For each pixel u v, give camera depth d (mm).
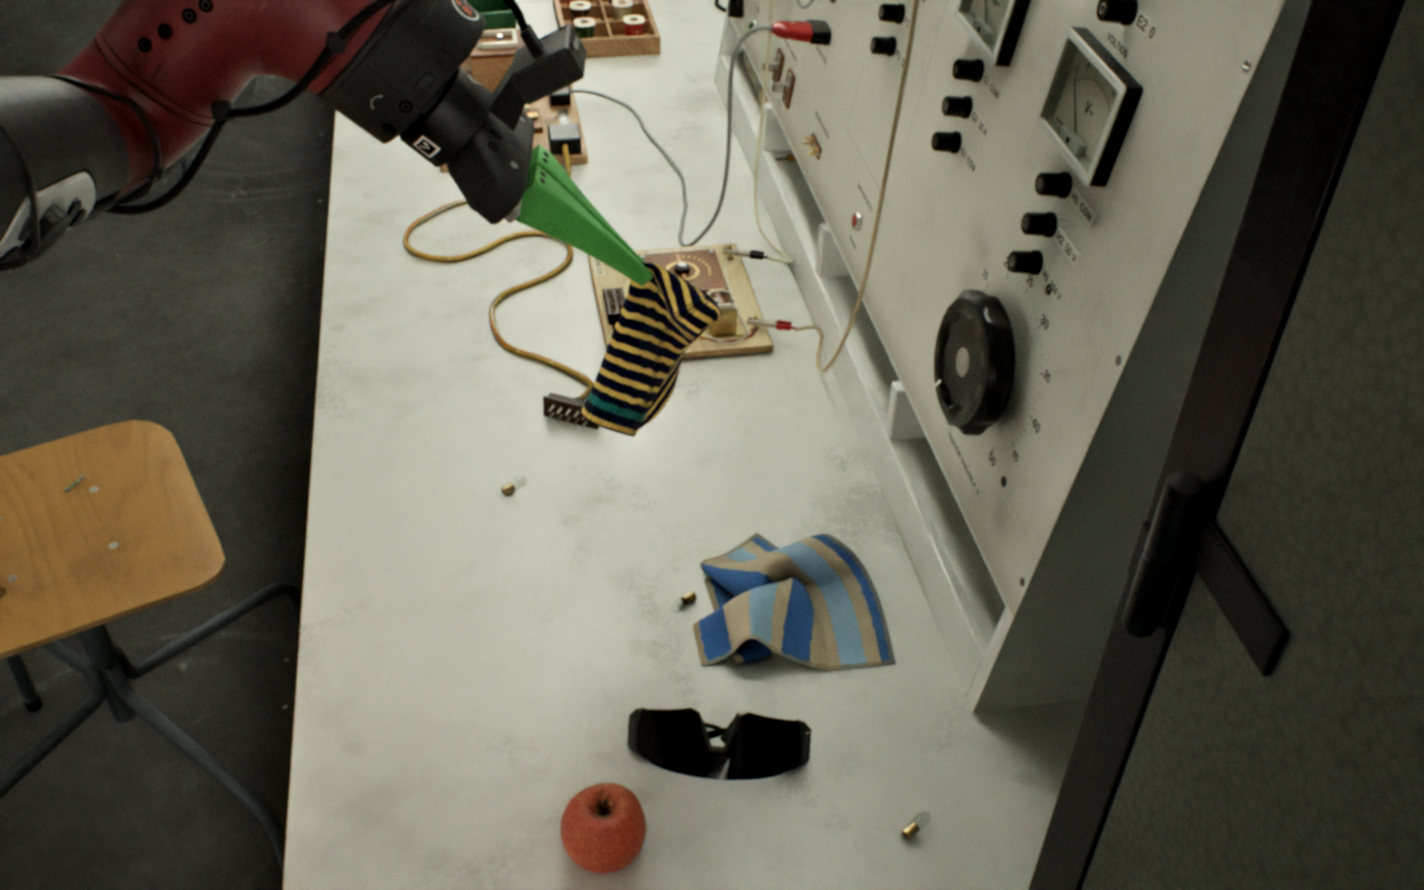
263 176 3625
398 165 1858
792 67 1678
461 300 1611
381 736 1124
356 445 1406
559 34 869
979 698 1142
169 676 2316
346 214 1757
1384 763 359
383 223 1741
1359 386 354
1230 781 439
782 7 1723
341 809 1069
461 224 1743
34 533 1740
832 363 1446
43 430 2806
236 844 2069
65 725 1883
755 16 1846
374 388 1479
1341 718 376
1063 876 587
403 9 817
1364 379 352
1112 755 525
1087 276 977
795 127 1662
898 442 1350
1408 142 326
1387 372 342
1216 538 427
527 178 910
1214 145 831
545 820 1065
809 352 1544
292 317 3130
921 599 1254
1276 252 385
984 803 1085
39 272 3255
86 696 2280
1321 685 384
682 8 2286
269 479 2703
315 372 2972
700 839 1055
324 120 3876
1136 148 916
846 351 1472
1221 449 424
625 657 1194
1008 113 1102
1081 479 993
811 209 1692
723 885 1025
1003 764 1115
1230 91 816
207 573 1693
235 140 3776
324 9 809
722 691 1167
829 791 1091
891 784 1097
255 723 2244
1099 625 1106
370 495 1348
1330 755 383
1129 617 471
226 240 3378
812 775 1103
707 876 1030
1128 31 928
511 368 1511
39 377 2942
